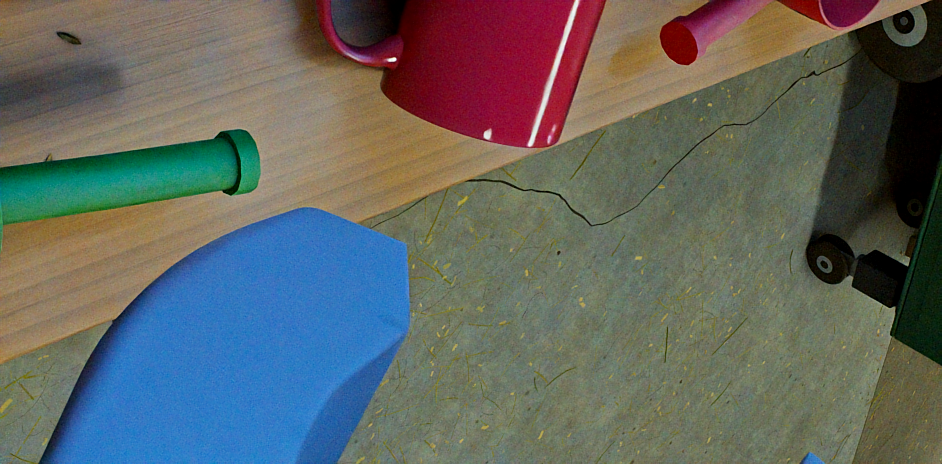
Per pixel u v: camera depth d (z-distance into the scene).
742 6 0.635
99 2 0.438
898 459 4.396
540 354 2.431
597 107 0.671
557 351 2.469
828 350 3.449
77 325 0.494
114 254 0.492
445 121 0.500
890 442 4.235
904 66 2.619
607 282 2.484
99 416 0.087
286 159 0.535
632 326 2.629
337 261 0.130
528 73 0.495
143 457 0.085
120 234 0.490
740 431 3.269
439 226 2.054
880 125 3.050
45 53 0.432
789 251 2.995
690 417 3.019
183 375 0.095
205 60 0.483
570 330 2.468
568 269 2.368
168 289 0.107
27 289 0.470
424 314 2.128
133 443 0.086
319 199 0.559
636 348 2.682
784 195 2.849
